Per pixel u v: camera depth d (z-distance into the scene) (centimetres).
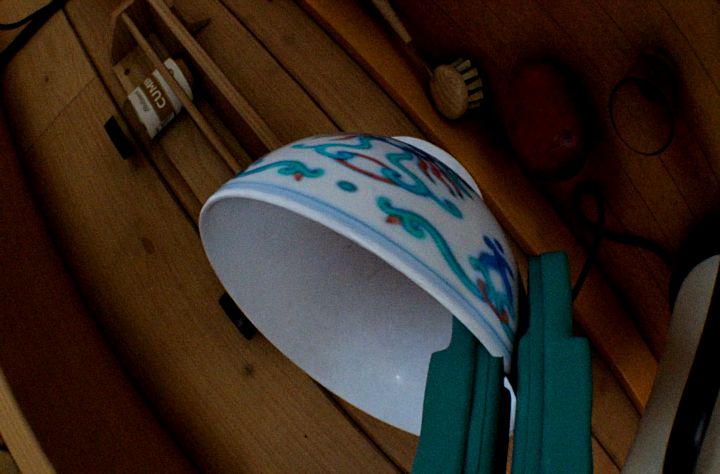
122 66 39.7
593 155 33.6
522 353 8.3
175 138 38.5
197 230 38.1
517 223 40.8
